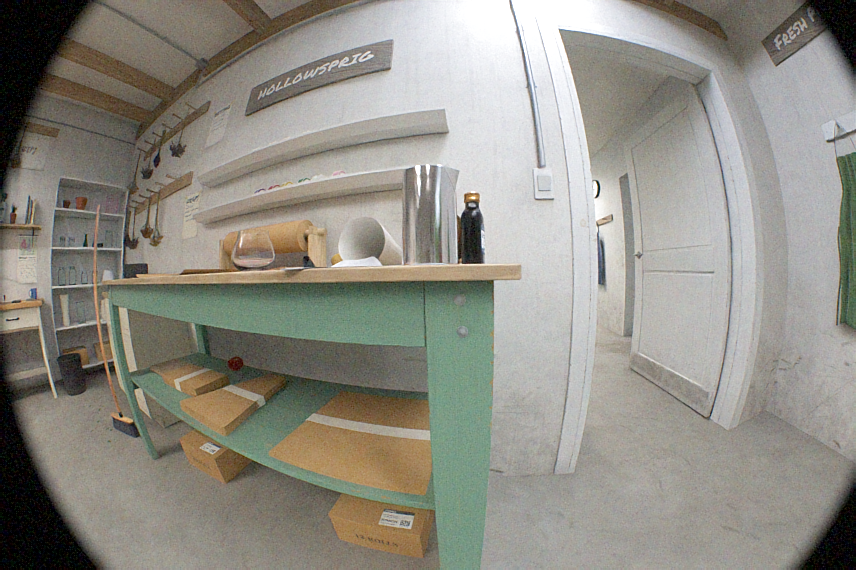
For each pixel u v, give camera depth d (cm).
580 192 84.2
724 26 54.8
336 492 79.1
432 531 64.2
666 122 122.7
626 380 169.7
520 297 89.5
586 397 86.3
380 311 34.3
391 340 34.3
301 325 36.1
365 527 54.0
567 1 79.2
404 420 68.6
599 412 133.5
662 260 151.9
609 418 124.7
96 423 43.9
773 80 41.4
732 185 81.8
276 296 36.5
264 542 44.8
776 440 45.9
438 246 35.7
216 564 26.5
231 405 60.0
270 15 93.3
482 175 89.5
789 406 52.1
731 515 30.6
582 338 86.0
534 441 90.5
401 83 91.8
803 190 48.3
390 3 90.7
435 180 35.4
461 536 34.2
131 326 72.7
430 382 33.5
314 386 89.6
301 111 98.2
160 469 51.7
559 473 88.4
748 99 65.3
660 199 148.2
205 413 51.4
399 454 52.9
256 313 37.3
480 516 33.5
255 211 102.0
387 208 94.2
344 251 59.6
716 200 94.2
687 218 122.1
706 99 81.9
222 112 105.7
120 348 53.5
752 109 65.5
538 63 84.3
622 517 56.2
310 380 94.7
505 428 91.8
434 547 57.0
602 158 323.3
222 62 105.1
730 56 63.5
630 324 290.1
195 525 36.7
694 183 110.6
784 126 48.7
